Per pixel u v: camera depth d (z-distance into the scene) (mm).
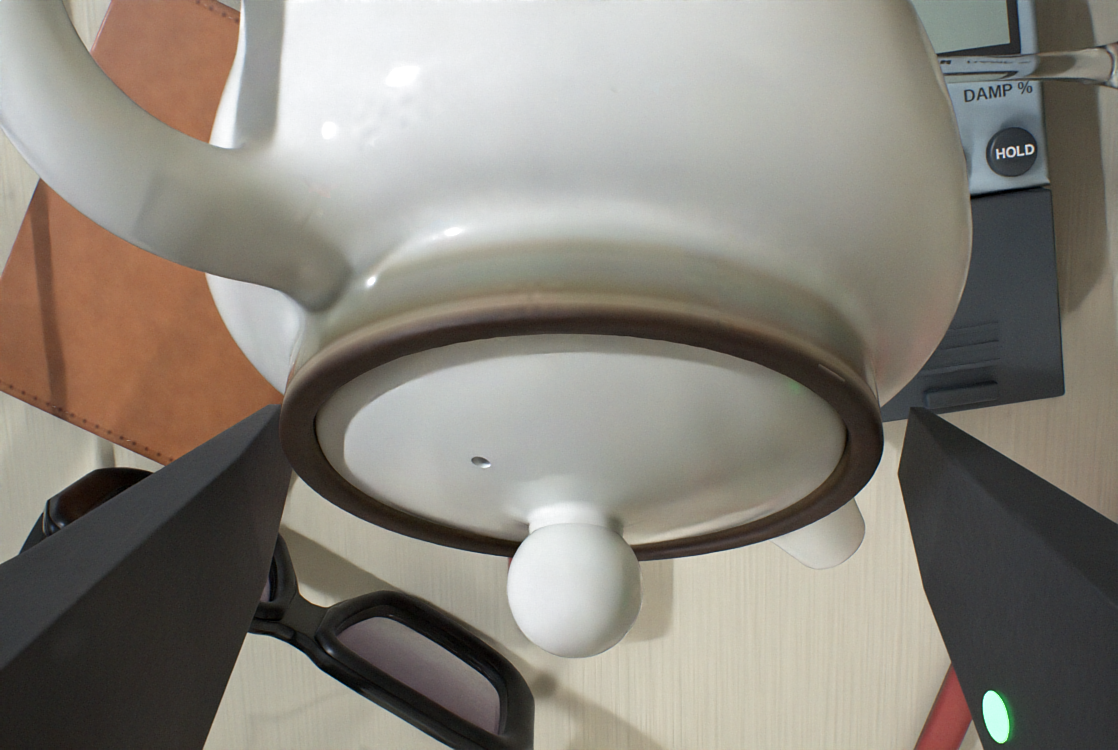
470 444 101
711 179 88
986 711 105
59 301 294
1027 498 100
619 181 88
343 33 91
